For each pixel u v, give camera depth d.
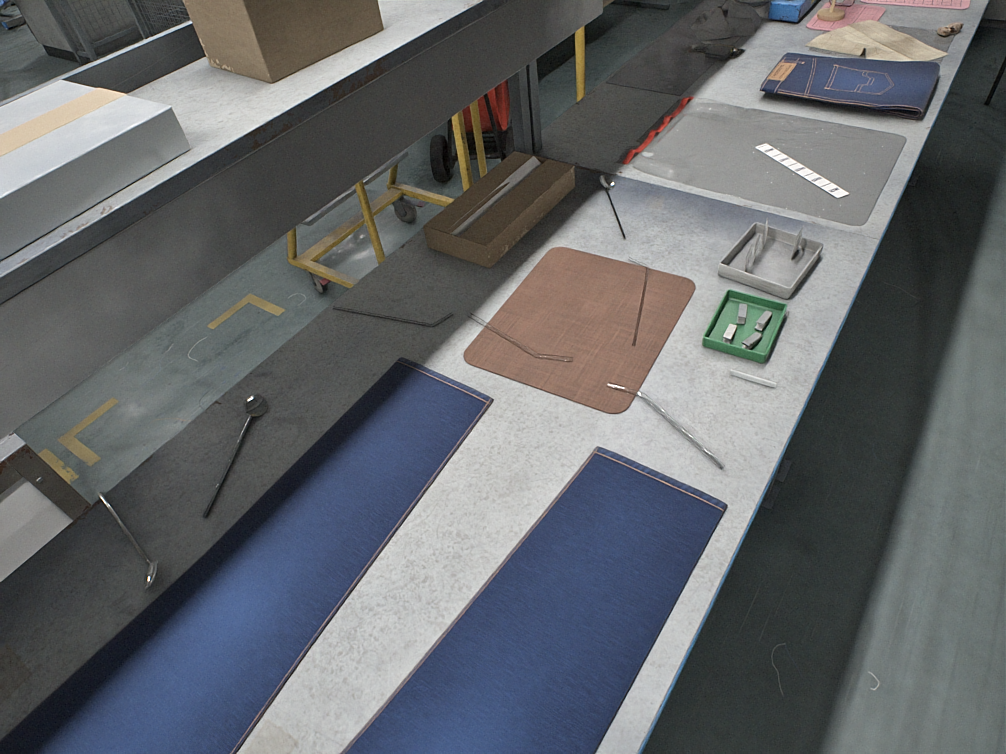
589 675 0.677
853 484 1.714
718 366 0.969
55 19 4.493
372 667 0.708
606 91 1.661
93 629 0.766
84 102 0.612
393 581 0.777
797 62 1.604
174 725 0.677
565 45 4.039
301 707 0.684
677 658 0.685
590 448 0.887
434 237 1.219
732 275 1.094
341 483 0.878
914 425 1.825
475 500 0.846
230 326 2.419
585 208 1.294
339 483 0.878
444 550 0.800
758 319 1.005
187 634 0.747
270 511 0.857
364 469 0.891
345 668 0.709
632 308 1.073
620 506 0.814
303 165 0.703
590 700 0.660
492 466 0.881
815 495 1.703
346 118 0.729
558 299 1.106
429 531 0.820
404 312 1.123
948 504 1.646
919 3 1.888
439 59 0.820
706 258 1.149
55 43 4.774
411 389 0.988
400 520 0.832
